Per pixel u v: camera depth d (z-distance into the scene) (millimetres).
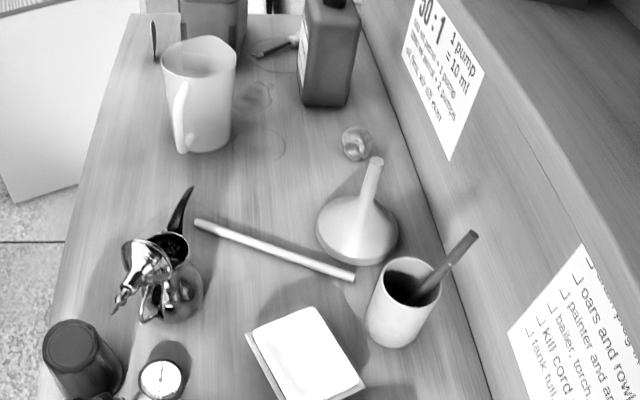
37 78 1476
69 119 1654
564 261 477
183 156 836
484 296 645
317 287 697
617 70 294
